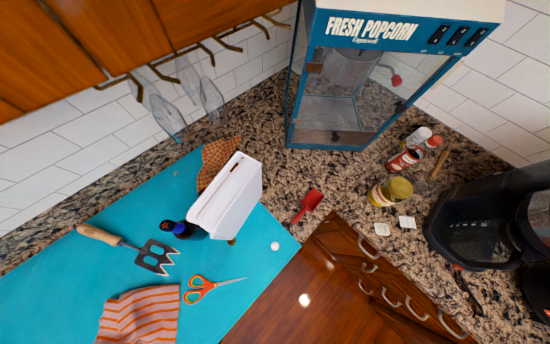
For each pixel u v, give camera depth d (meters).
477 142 0.675
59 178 0.448
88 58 0.126
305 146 0.704
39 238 0.511
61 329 0.450
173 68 0.461
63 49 0.115
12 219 0.436
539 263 0.596
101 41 0.125
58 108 0.357
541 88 0.493
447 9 0.299
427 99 0.703
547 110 0.510
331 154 0.733
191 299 0.494
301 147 0.712
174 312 0.474
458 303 0.530
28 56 0.108
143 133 0.528
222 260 0.540
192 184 0.639
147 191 0.617
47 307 0.467
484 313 0.524
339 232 0.849
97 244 0.538
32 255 0.516
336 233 0.914
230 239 0.522
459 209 0.601
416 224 0.627
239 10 0.179
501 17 0.305
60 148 0.406
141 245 0.544
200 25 0.163
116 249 0.535
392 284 0.789
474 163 0.717
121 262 0.521
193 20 0.157
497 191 0.487
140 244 0.545
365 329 1.211
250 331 1.168
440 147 0.771
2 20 0.094
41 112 0.343
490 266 0.442
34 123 0.347
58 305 0.470
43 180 0.426
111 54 0.134
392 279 0.750
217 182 0.377
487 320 0.516
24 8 0.096
